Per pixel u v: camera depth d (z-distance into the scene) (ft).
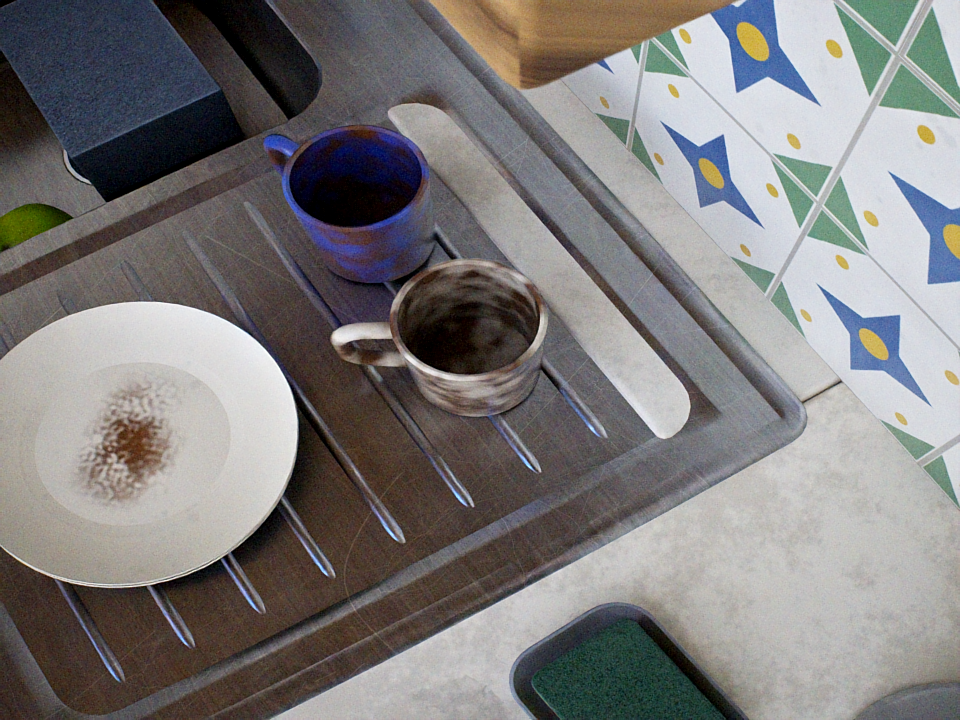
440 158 2.562
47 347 2.296
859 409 2.283
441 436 2.284
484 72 2.652
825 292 2.134
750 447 2.238
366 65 2.672
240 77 3.342
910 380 2.043
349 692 2.046
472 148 2.573
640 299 2.391
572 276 2.426
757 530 2.175
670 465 2.229
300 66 2.855
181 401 2.271
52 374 2.285
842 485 2.212
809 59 1.694
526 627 2.098
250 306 2.418
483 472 2.249
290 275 2.450
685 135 2.251
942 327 1.830
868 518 2.181
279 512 2.216
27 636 2.104
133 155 3.045
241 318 2.396
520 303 2.195
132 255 2.477
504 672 2.061
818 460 2.236
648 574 2.140
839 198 1.873
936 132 1.528
